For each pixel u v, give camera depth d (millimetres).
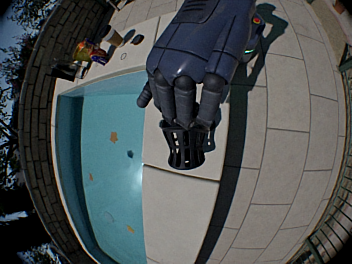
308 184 451
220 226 688
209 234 712
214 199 248
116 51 389
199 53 55
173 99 93
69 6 734
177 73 62
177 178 284
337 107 350
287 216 486
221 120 248
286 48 527
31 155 744
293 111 539
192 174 270
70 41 1056
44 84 875
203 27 52
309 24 372
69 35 992
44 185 855
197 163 214
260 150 627
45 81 880
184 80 64
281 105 574
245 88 668
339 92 326
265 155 611
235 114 693
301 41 456
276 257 415
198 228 257
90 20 1216
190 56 56
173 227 285
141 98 123
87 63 489
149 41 327
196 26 53
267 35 577
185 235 270
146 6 1020
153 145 310
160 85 81
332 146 374
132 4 1136
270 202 565
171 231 287
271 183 579
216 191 247
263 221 564
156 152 306
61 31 844
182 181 279
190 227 266
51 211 830
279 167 566
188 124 98
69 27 933
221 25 51
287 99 555
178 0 856
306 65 469
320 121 439
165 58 67
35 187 724
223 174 709
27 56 906
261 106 629
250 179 640
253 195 622
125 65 362
